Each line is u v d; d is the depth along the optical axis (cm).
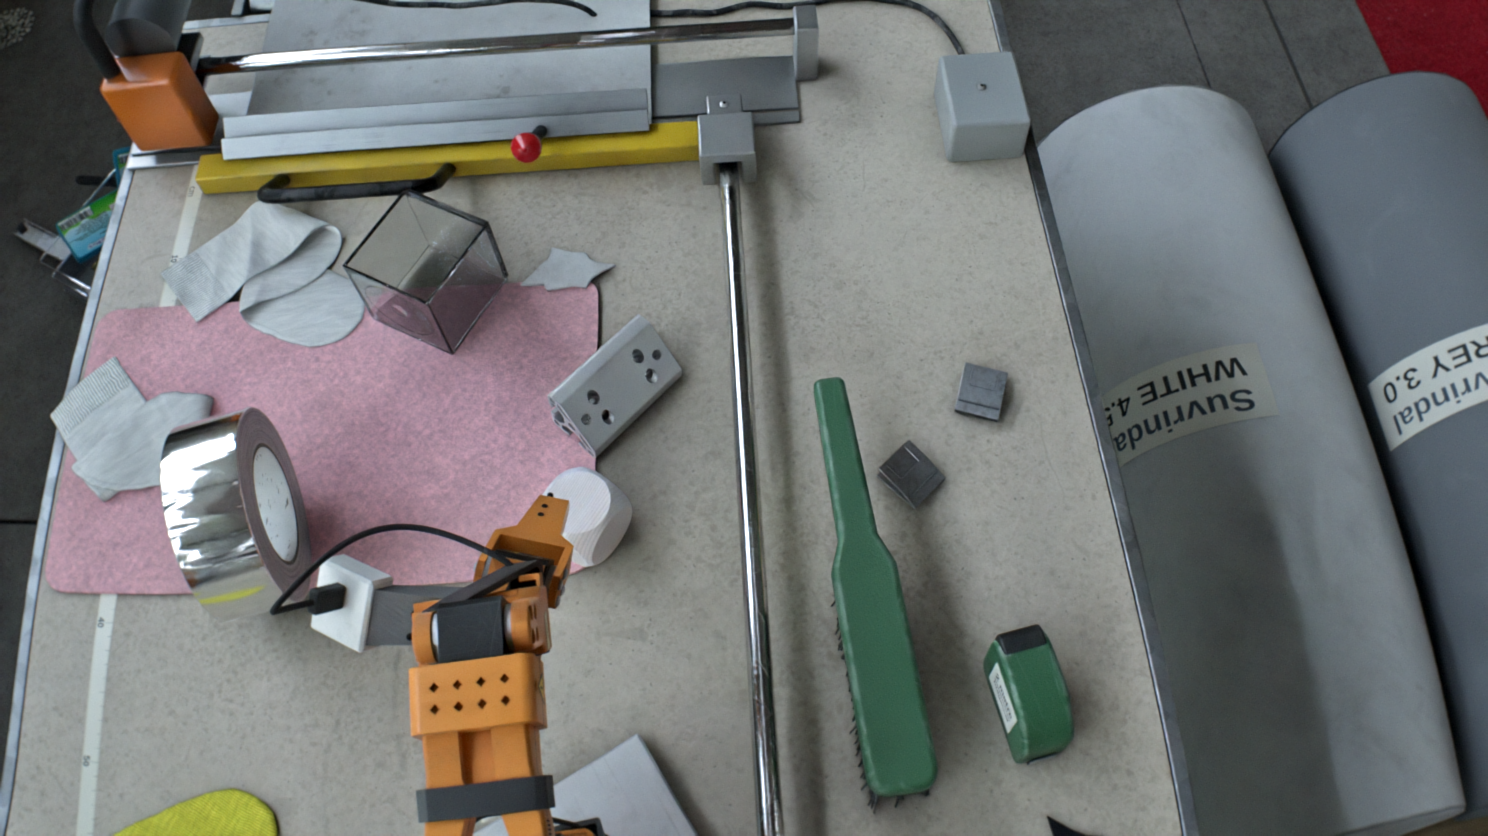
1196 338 132.9
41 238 198.1
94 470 83.7
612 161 100.0
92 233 185.3
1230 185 144.1
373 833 71.2
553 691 76.3
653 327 91.7
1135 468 132.0
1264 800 106.8
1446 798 103.7
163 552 81.6
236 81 107.9
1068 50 218.0
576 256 95.1
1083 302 146.0
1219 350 131.1
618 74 105.7
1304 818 103.6
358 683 76.7
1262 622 115.0
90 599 79.9
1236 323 132.6
